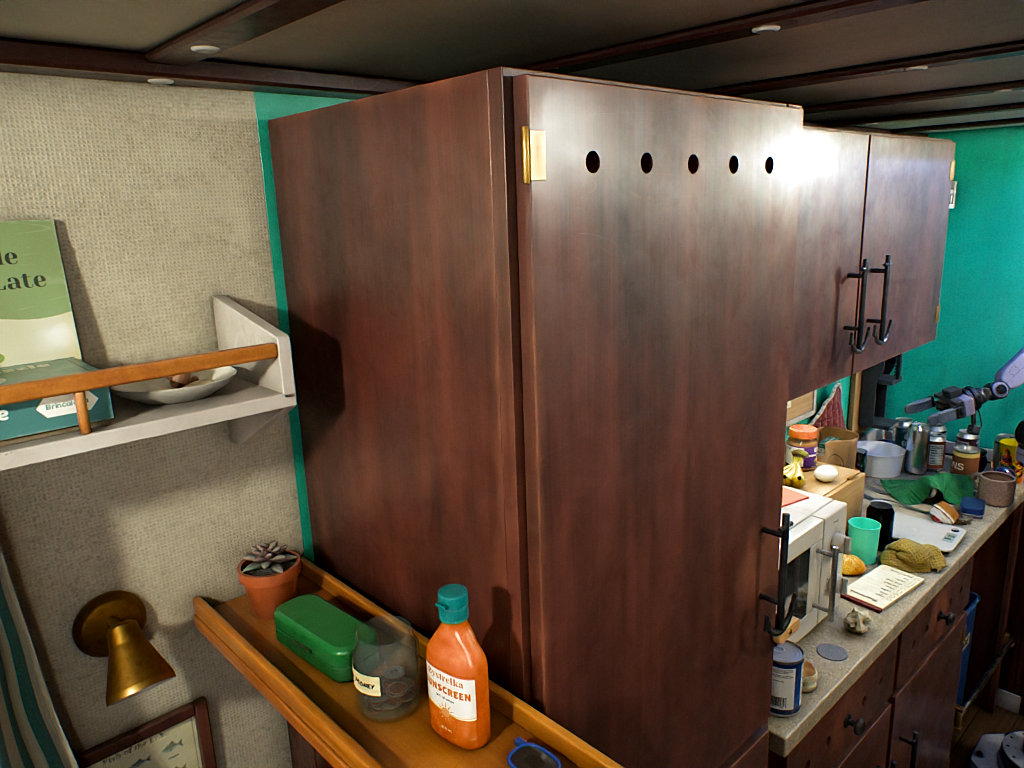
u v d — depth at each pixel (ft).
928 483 7.181
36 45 2.499
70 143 2.776
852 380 8.116
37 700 2.780
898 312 5.784
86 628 3.016
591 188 2.417
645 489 2.888
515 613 2.613
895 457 7.807
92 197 2.852
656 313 2.765
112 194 2.898
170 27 2.390
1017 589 8.304
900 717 5.755
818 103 5.035
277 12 2.103
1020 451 6.903
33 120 2.686
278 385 2.884
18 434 2.332
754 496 3.526
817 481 6.249
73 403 2.425
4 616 2.709
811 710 4.380
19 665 2.761
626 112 2.479
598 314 2.536
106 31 2.413
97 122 2.826
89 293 2.894
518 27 2.553
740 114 2.954
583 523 2.652
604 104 2.399
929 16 2.600
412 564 3.066
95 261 2.892
